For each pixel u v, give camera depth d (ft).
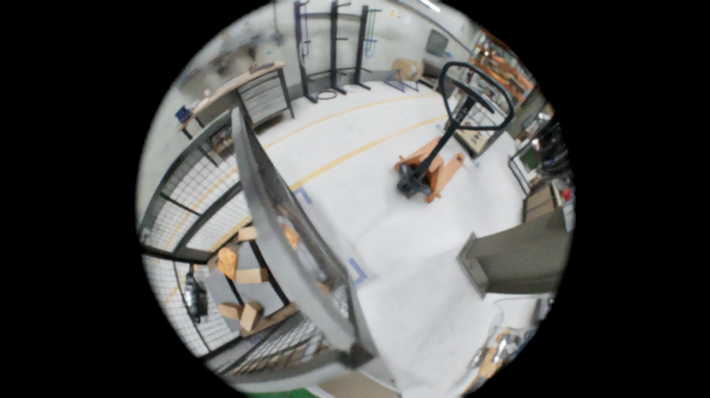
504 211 4.594
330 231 3.714
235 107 1.042
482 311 2.804
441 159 3.033
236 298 1.936
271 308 2.008
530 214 3.851
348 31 3.561
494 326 2.384
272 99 3.949
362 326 0.586
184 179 3.829
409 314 2.947
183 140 2.714
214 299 1.737
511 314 2.430
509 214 4.574
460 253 3.657
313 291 0.482
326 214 3.884
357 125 5.474
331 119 5.550
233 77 2.775
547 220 0.989
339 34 3.605
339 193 4.159
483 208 4.477
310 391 0.570
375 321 2.854
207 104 1.975
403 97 7.315
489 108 1.003
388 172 4.602
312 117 5.567
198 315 1.501
